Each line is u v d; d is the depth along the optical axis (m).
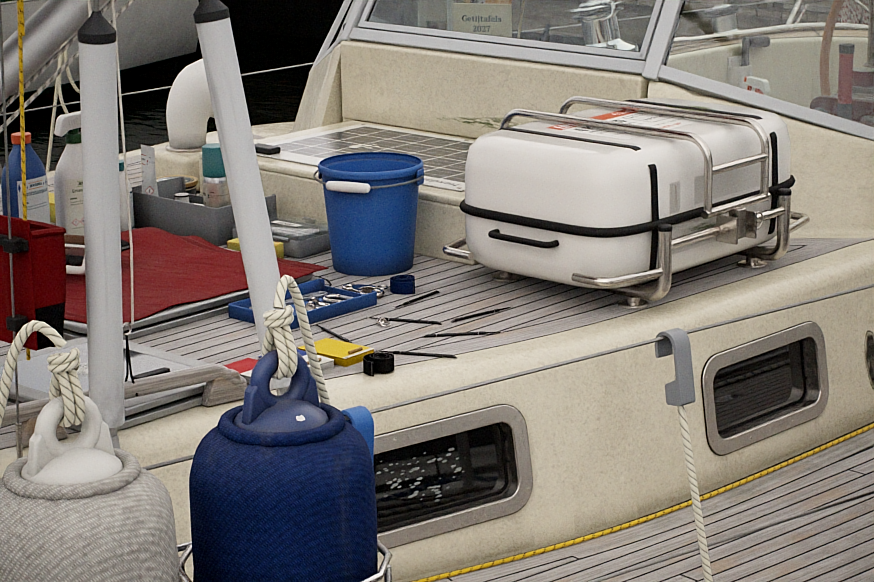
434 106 4.930
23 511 2.006
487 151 4.003
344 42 5.087
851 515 3.857
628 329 3.845
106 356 3.203
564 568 3.640
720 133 4.059
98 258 3.154
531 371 2.586
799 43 7.270
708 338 3.968
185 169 4.944
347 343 3.715
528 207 3.948
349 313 3.958
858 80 6.160
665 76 4.529
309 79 5.567
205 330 3.864
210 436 2.193
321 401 2.271
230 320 3.925
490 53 4.814
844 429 4.286
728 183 4.064
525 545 3.712
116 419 3.241
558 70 4.665
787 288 4.137
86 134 3.101
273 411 2.172
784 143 4.197
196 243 4.345
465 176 4.063
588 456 3.778
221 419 2.192
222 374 3.436
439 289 4.112
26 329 2.026
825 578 3.582
